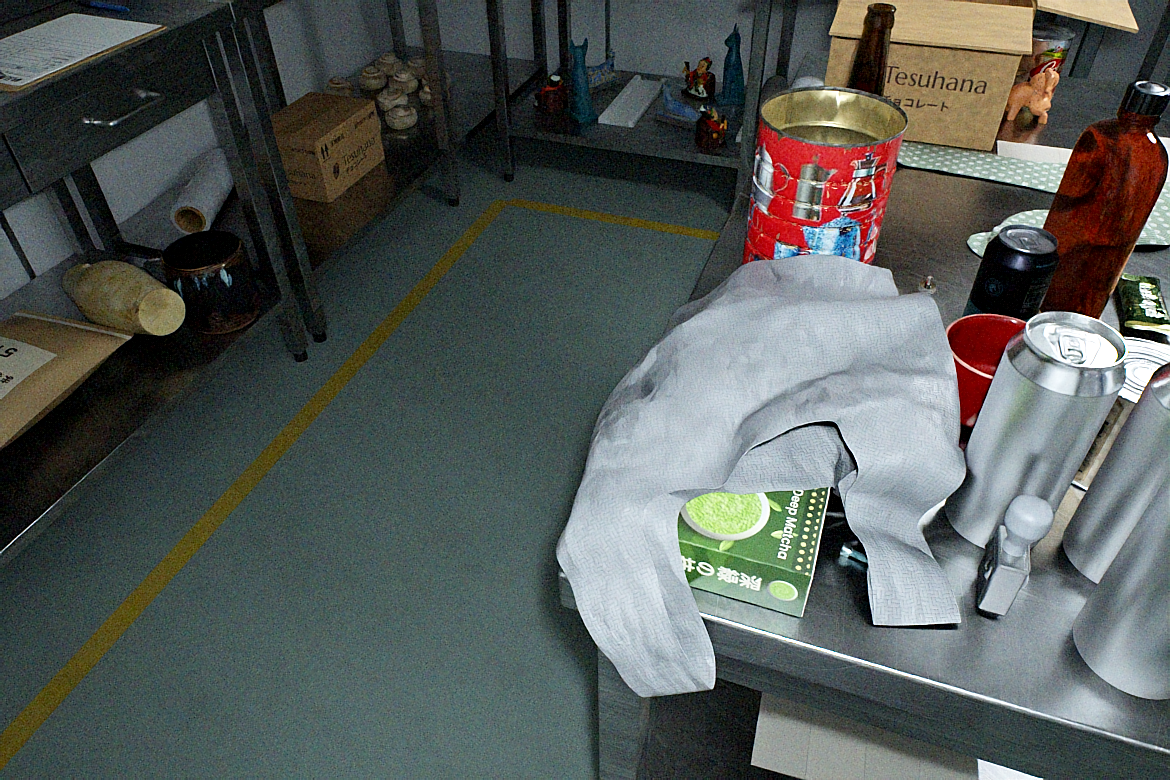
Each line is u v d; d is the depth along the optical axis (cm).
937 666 51.6
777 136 72.8
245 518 172.3
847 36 92.9
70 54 136.3
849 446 55.7
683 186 279.9
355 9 305.6
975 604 55.0
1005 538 52.2
